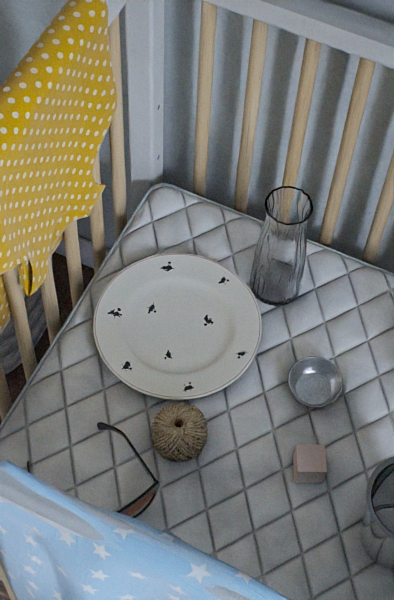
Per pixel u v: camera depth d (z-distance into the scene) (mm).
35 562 1080
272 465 1459
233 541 1400
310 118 1561
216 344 1548
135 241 1649
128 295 1576
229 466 1456
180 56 1581
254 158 1693
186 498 1430
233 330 1552
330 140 1579
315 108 1539
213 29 1426
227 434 1481
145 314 1571
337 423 1495
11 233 1238
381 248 1730
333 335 1571
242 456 1464
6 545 1091
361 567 1387
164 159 1804
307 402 1510
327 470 1457
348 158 1504
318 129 1572
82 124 1334
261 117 1607
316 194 1695
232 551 1393
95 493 1429
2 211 1201
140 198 1798
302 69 1404
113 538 948
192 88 1626
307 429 1489
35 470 1444
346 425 1494
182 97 1653
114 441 1470
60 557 1007
